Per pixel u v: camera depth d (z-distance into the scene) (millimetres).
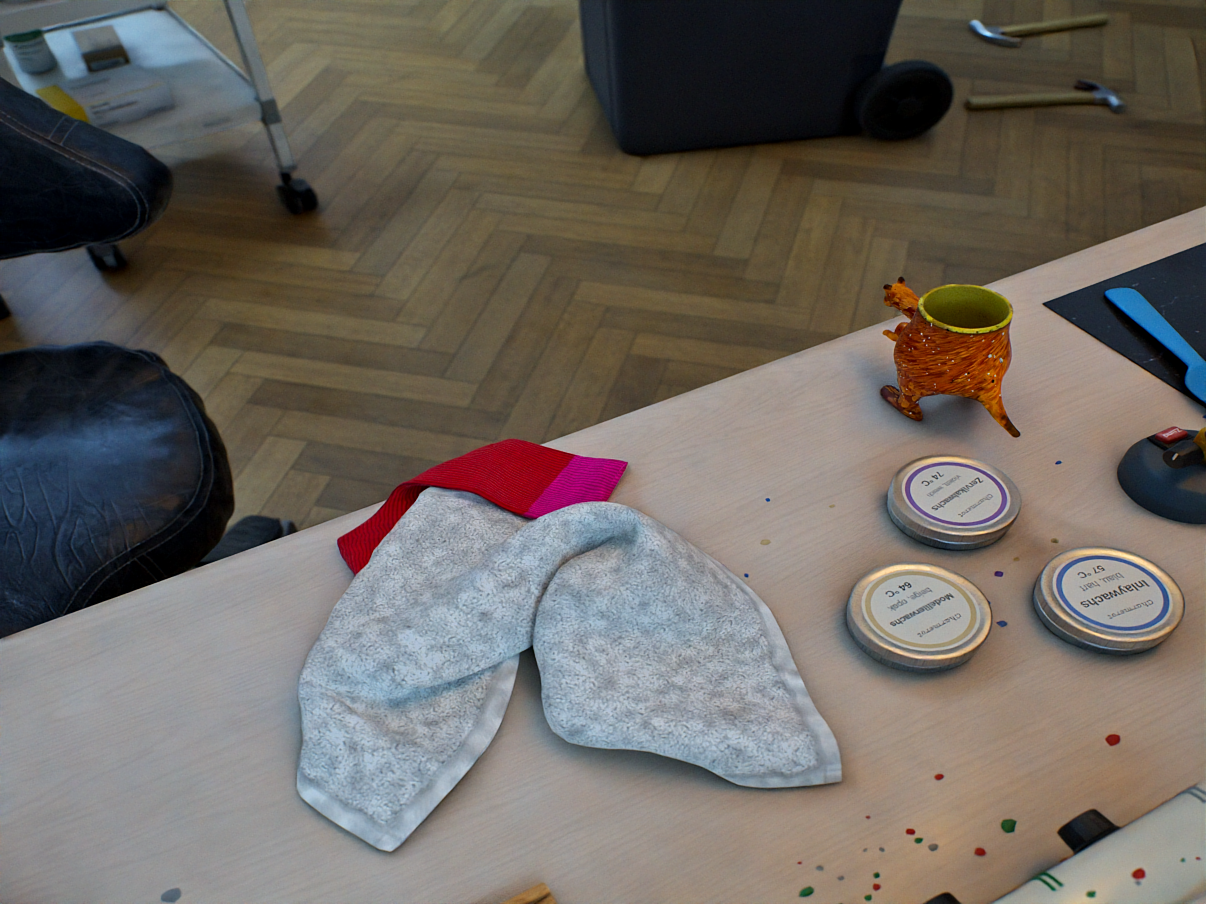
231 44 2810
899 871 497
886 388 714
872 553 627
